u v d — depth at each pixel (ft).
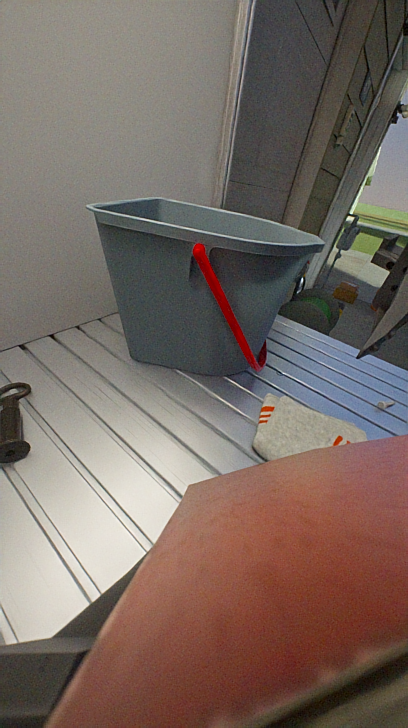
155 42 1.266
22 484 0.916
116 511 0.895
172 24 1.288
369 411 1.500
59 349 1.496
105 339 1.652
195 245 0.942
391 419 1.475
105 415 1.172
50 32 0.966
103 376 1.381
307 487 0.180
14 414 1.026
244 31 1.547
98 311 1.811
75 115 1.152
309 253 1.204
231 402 1.374
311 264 10.255
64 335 1.615
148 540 0.833
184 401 1.323
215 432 1.241
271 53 2.733
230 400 1.385
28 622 0.633
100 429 1.108
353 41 3.641
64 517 0.824
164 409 1.258
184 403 1.313
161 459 1.041
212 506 0.224
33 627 0.628
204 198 2.125
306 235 1.385
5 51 0.902
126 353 1.569
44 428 1.109
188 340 1.333
